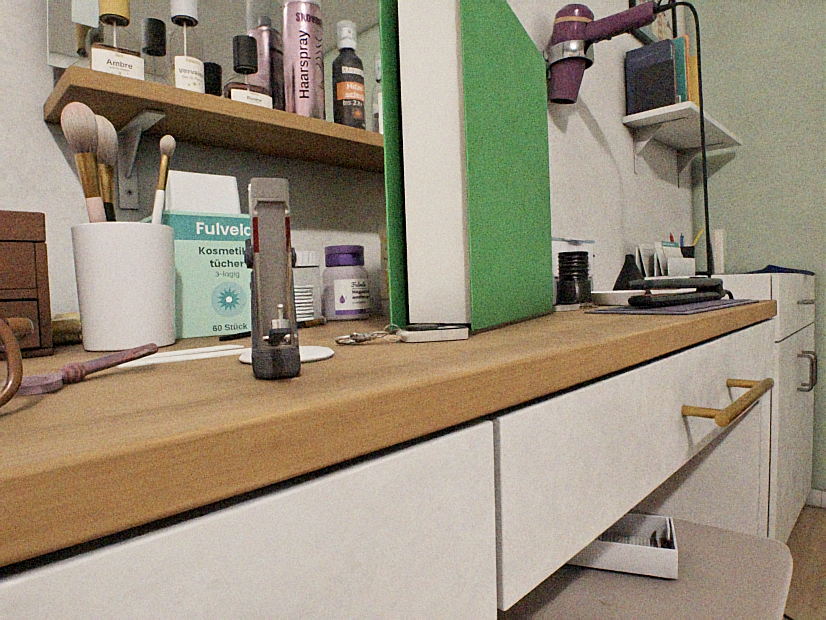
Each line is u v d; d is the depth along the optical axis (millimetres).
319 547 190
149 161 585
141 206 579
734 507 827
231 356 332
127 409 185
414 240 441
